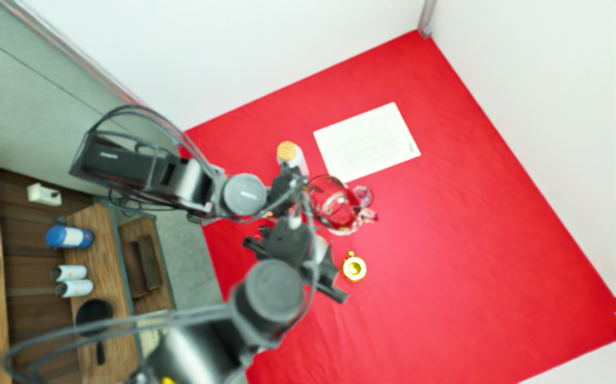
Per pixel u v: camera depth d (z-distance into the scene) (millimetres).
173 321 240
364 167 925
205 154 1011
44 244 1302
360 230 873
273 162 970
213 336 277
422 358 763
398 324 792
